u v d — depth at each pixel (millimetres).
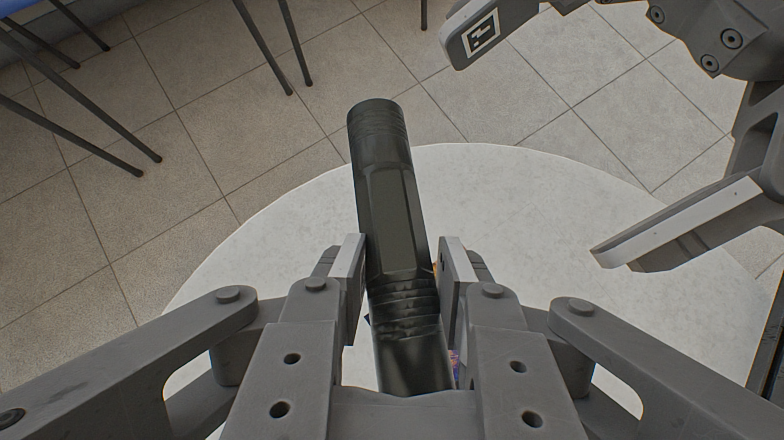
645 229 86
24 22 960
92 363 53
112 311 817
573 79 1022
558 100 1000
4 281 834
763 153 93
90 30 956
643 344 62
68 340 798
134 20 1067
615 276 338
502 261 341
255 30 777
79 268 846
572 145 959
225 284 331
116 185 909
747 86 102
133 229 876
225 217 887
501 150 375
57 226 875
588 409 71
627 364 58
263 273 334
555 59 1042
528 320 77
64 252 856
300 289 78
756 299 333
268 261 338
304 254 340
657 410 54
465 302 80
